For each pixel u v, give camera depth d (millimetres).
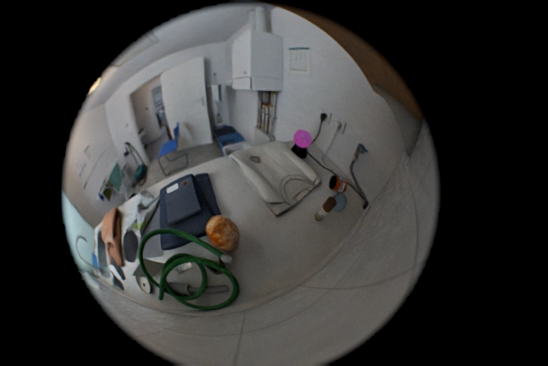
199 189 445
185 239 308
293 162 535
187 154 2153
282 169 522
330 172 549
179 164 2010
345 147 484
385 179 263
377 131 220
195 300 216
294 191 463
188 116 1763
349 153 473
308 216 406
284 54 359
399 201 69
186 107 1591
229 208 429
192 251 328
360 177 445
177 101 1408
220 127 2387
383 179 278
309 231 371
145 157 1931
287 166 532
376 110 151
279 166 533
